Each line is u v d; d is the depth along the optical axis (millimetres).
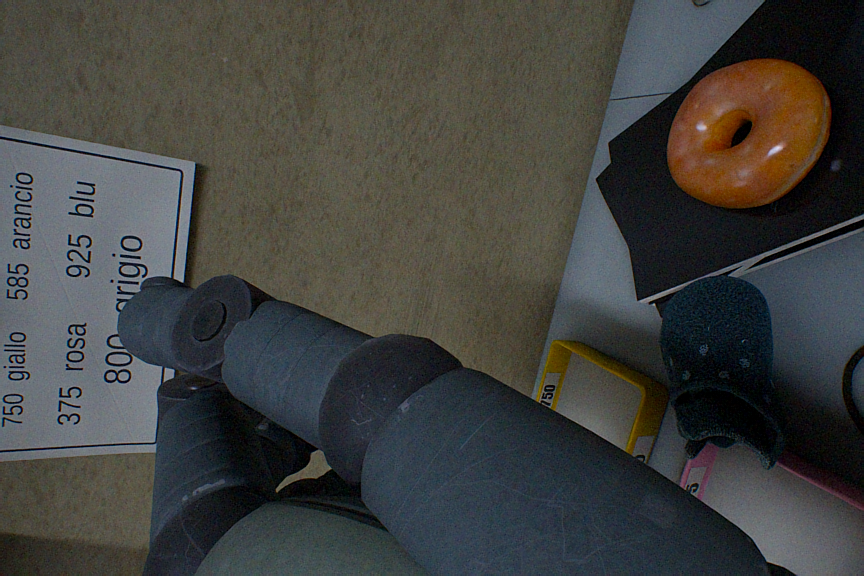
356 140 369
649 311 385
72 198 299
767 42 312
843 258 277
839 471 268
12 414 312
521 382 504
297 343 70
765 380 260
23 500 328
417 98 382
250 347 72
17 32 271
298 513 53
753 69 284
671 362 300
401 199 397
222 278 82
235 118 329
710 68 346
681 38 387
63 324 313
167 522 59
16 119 280
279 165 349
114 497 353
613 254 422
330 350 68
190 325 80
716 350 272
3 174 282
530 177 448
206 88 318
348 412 60
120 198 310
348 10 344
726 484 314
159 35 300
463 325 454
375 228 393
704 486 325
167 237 325
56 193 295
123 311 90
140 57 298
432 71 382
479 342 467
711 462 322
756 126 280
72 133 293
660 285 352
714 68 343
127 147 306
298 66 339
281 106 340
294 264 371
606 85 461
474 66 397
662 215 362
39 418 319
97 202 305
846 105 268
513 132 428
